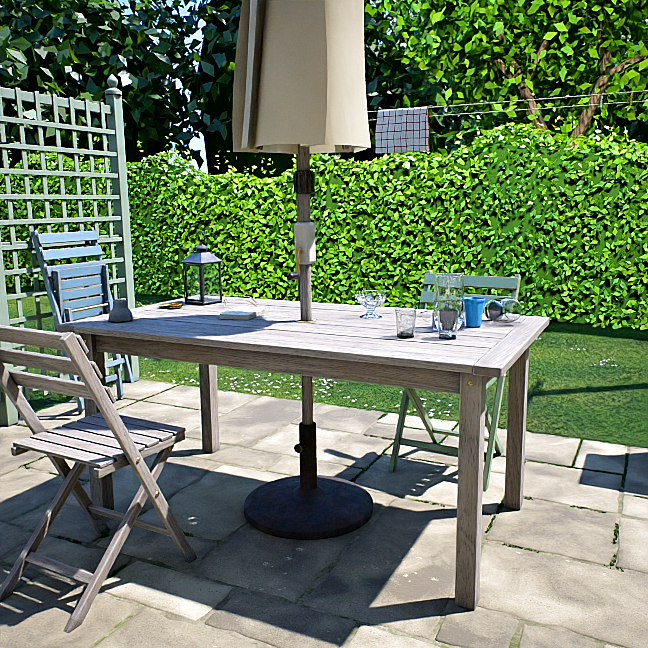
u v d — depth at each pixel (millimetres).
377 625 1930
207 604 2031
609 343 5541
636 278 6054
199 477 2961
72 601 2057
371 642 1850
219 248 8088
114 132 4203
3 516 2616
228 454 3216
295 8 2142
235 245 7848
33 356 1952
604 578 2153
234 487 2848
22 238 9415
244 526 2516
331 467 3047
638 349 5334
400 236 7095
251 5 2226
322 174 7432
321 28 2127
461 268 6896
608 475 2942
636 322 6176
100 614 1990
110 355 5295
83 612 1946
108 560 2011
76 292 3861
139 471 2019
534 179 6361
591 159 6200
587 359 5013
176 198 8159
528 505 2658
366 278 7235
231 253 7893
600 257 6194
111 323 2496
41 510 2660
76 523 2549
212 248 8131
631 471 2985
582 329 6160
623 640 1858
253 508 2552
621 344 5509
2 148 3519
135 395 4208
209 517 2581
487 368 1807
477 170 6559
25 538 2444
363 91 2295
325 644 1844
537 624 1932
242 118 2451
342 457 3165
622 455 3167
